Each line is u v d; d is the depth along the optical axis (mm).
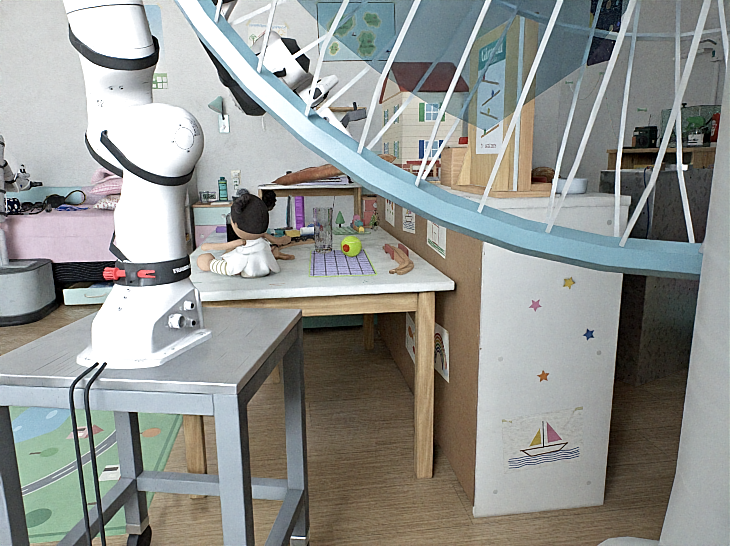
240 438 779
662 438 1780
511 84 1268
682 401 2042
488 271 1272
